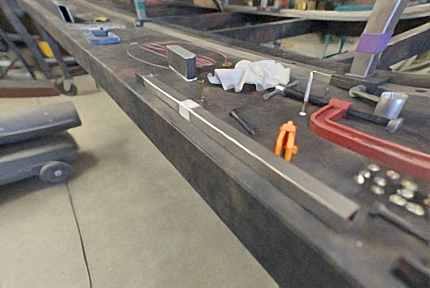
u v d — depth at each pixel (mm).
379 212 248
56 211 1524
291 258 272
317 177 308
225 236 1345
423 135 389
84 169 1859
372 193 284
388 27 482
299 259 260
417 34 1025
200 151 378
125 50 916
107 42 1000
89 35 1078
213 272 1181
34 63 4197
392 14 469
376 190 288
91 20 1565
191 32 1257
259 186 295
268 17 2263
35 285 1191
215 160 345
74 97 3052
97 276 1185
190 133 403
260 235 312
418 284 198
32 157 1605
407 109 465
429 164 309
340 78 556
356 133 363
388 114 421
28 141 1706
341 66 712
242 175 312
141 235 1360
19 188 1710
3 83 2912
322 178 306
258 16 2337
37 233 1406
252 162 316
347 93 540
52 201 1595
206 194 422
